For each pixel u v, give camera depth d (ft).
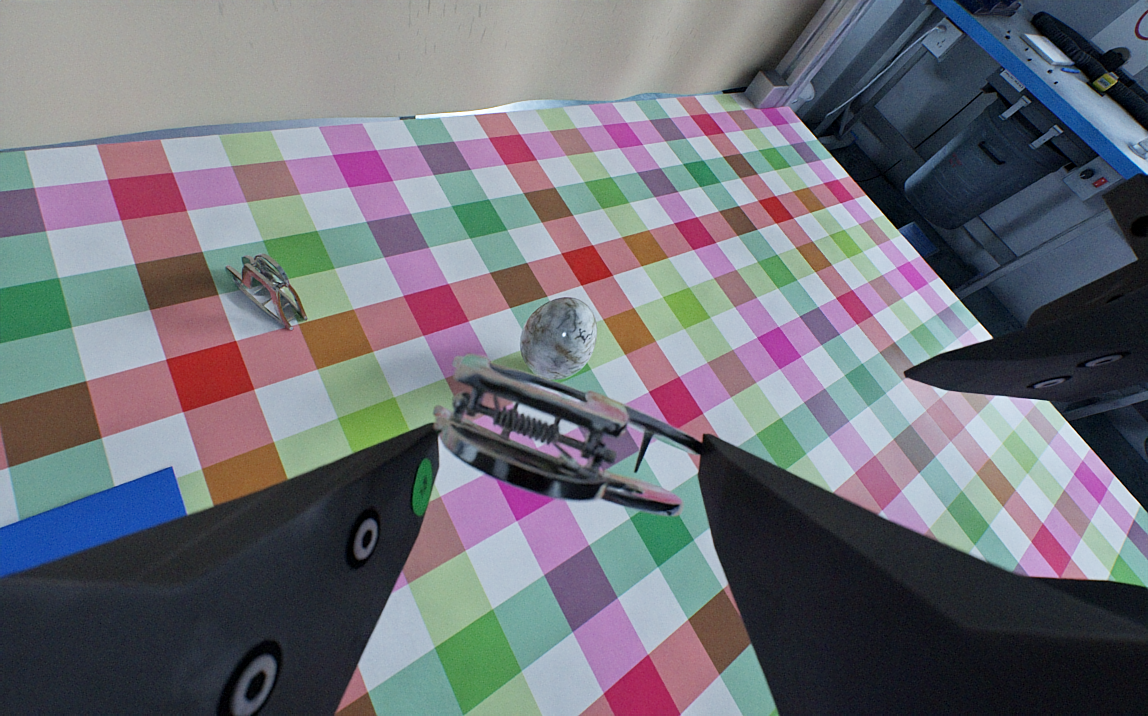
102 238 1.023
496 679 0.893
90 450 0.850
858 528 0.182
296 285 1.118
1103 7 5.868
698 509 1.195
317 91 1.302
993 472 1.631
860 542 0.171
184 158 1.173
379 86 1.364
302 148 1.303
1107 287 0.421
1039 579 0.263
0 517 0.772
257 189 1.200
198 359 0.976
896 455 1.514
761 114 2.271
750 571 0.237
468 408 0.227
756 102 2.269
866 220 2.137
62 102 1.029
